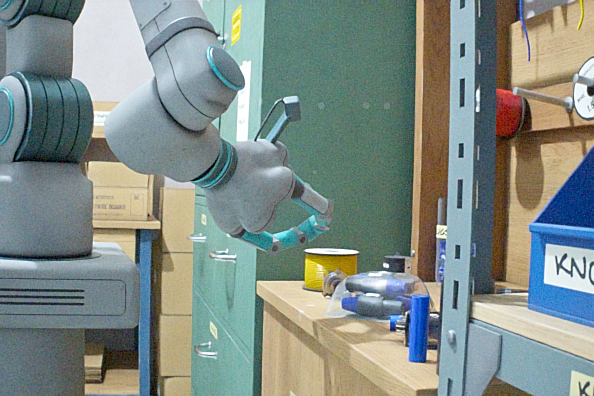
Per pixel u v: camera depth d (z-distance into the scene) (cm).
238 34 157.0
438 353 64.2
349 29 134.0
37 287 82.5
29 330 85.0
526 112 125.1
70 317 83.9
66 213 88.9
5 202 85.7
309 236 92.5
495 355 50.0
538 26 124.4
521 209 129.6
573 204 51.3
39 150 88.6
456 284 58.3
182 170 76.5
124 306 85.7
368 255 135.4
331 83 133.3
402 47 136.5
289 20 131.3
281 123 83.8
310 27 132.2
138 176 268.0
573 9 113.7
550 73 120.8
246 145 82.2
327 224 89.9
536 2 130.0
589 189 51.7
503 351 49.4
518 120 123.8
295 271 132.1
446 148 132.1
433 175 131.5
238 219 82.6
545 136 122.3
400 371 65.6
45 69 90.7
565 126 113.3
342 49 133.7
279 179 80.8
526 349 46.4
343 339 79.7
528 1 132.8
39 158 89.9
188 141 72.3
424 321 69.1
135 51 338.5
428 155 131.2
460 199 58.2
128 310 86.0
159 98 70.7
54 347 87.1
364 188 135.0
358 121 134.6
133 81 338.5
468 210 54.6
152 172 75.1
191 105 69.4
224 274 165.8
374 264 135.7
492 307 51.5
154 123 70.2
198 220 219.3
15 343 84.4
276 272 131.3
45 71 90.9
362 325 88.3
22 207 85.6
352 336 81.4
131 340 339.7
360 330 85.1
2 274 81.4
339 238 134.0
